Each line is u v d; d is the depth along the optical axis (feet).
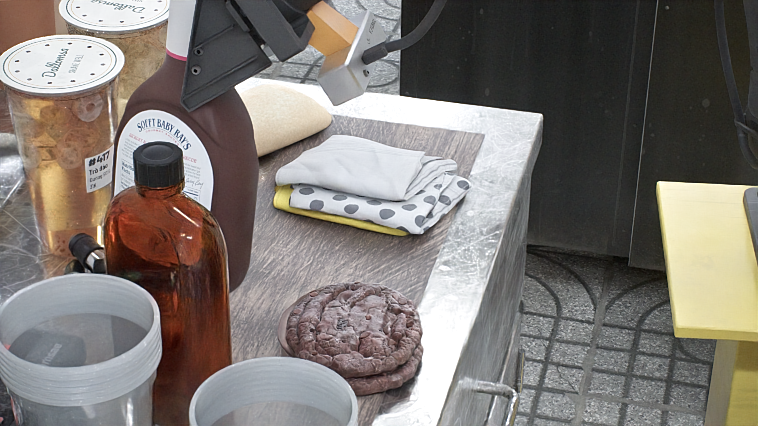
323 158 4.623
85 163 4.155
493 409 4.908
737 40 8.287
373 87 11.596
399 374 3.862
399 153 4.659
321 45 3.665
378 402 3.829
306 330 3.897
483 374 4.549
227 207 3.812
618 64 8.610
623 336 9.136
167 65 3.782
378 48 3.629
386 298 4.013
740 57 8.331
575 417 8.535
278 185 4.565
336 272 4.280
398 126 4.940
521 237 5.006
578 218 9.156
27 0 4.957
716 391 4.954
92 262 4.152
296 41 3.538
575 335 9.139
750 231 4.716
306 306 3.984
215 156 3.767
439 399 3.848
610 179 8.979
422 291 4.211
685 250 4.640
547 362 8.928
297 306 3.997
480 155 4.809
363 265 4.309
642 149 8.737
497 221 4.506
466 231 4.462
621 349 9.034
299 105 4.820
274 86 4.881
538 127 4.963
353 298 4.000
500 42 8.709
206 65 3.675
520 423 8.489
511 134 4.916
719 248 4.651
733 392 4.694
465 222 4.500
